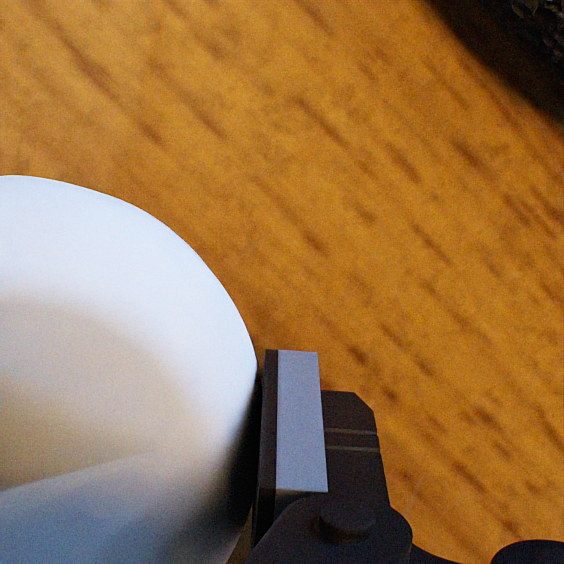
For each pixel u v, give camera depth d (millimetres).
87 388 106
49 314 103
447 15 154
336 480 104
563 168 163
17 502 107
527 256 164
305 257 155
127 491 111
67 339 104
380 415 162
